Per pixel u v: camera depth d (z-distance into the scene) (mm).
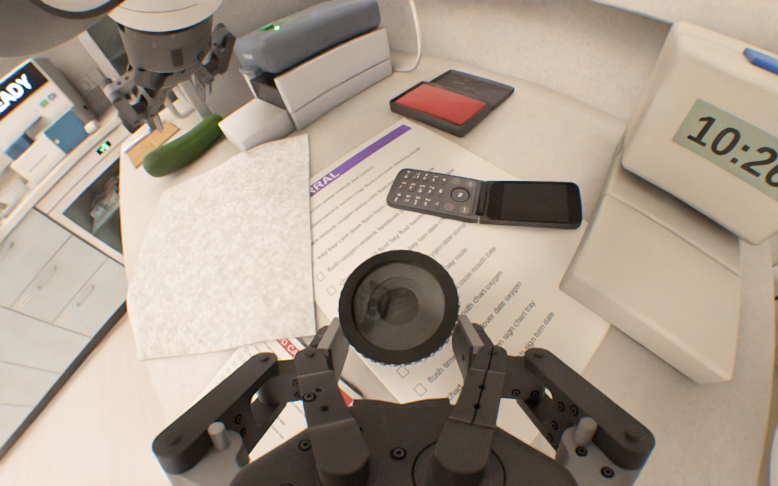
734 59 72
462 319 132
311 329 180
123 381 1005
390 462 51
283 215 248
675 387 114
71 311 916
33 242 673
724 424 89
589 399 61
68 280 864
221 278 218
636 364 131
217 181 303
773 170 78
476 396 66
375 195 247
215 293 210
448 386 151
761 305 118
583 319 157
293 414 148
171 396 162
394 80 381
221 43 206
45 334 811
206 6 117
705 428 93
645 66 207
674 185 141
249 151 299
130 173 397
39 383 817
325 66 302
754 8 82
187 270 229
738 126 85
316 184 268
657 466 92
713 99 89
